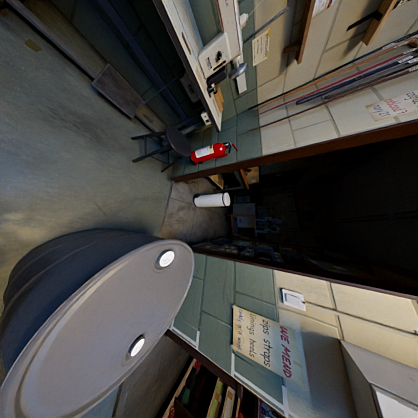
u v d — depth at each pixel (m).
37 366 0.167
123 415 0.779
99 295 0.232
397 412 0.257
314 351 0.423
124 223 0.863
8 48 0.494
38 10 0.571
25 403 0.158
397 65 0.629
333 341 0.411
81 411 0.200
